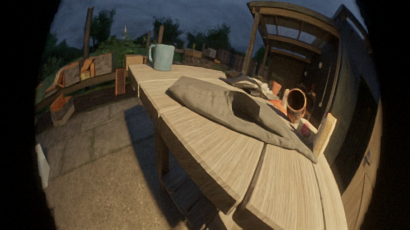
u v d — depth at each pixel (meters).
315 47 1.789
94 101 1.149
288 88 5.055
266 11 1.639
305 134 0.222
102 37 15.673
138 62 1.750
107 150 0.723
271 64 5.497
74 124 0.568
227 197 0.078
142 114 1.415
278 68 5.242
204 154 0.099
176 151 0.120
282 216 0.057
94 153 0.594
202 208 0.505
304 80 3.505
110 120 1.041
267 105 0.382
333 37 0.712
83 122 0.717
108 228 0.277
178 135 0.112
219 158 0.100
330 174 0.111
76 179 0.273
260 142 0.145
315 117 1.670
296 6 1.024
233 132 0.146
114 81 2.049
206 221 0.450
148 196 0.639
